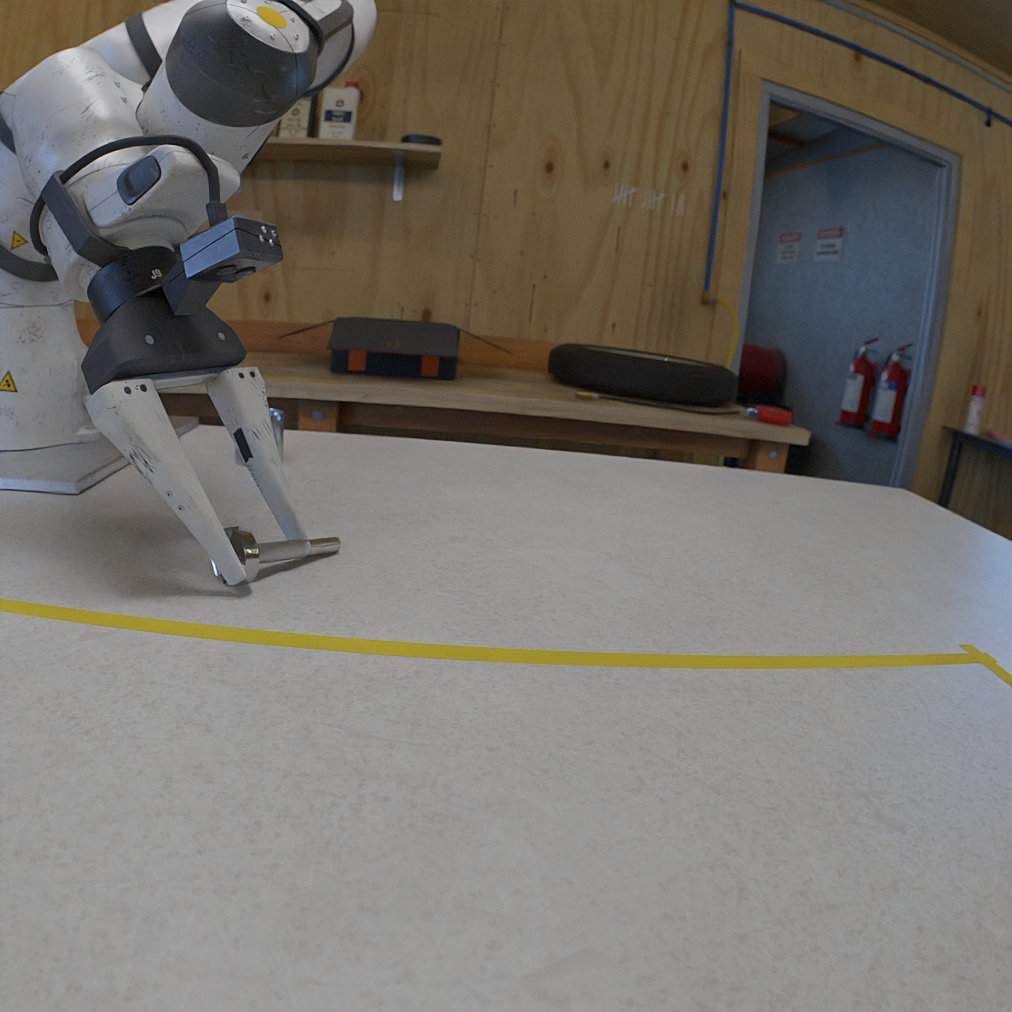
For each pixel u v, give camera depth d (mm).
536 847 202
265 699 264
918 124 1995
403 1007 139
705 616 391
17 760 195
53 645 272
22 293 513
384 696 278
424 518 516
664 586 432
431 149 1685
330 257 1986
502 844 202
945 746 264
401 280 2038
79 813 180
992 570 542
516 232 2030
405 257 2016
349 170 1902
